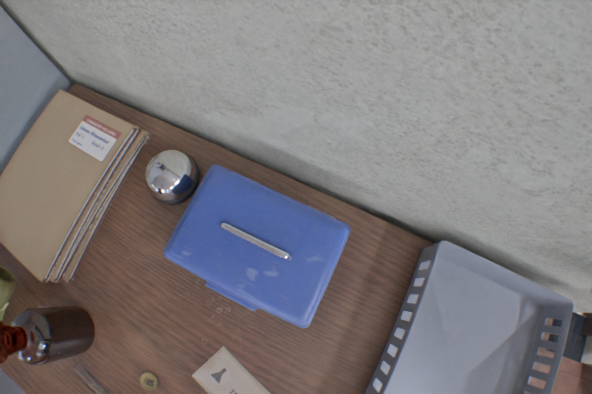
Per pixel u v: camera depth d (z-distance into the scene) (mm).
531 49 120
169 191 387
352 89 221
